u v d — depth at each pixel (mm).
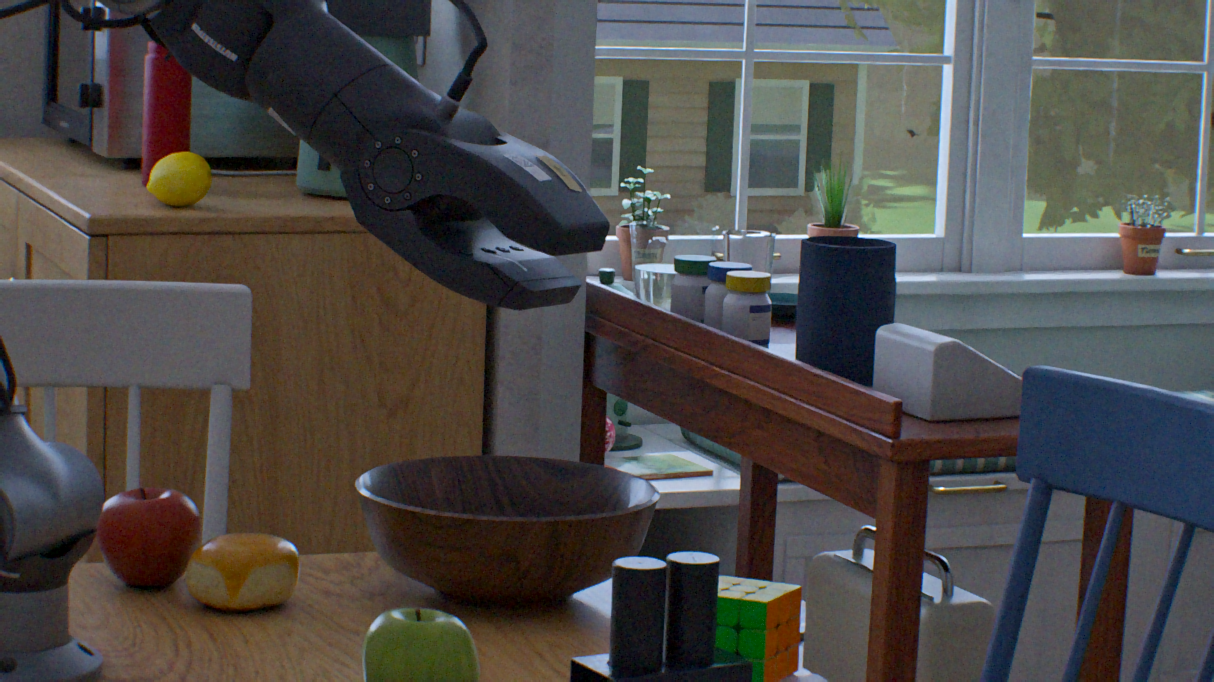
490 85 3181
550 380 3192
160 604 1886
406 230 1510
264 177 3415
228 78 1575
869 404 2581
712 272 3021
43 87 3783
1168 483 1994
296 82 1545
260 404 3074
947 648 2701
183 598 1905
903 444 2542
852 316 2796
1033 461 2099
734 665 1682
